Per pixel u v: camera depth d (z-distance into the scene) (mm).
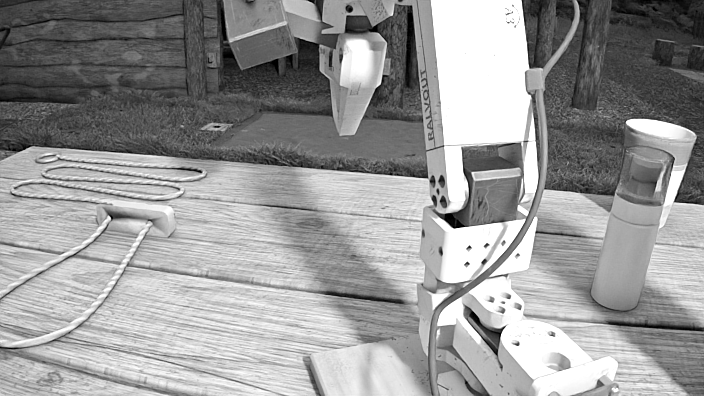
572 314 398
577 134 2285
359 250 488
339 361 325
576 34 13157
